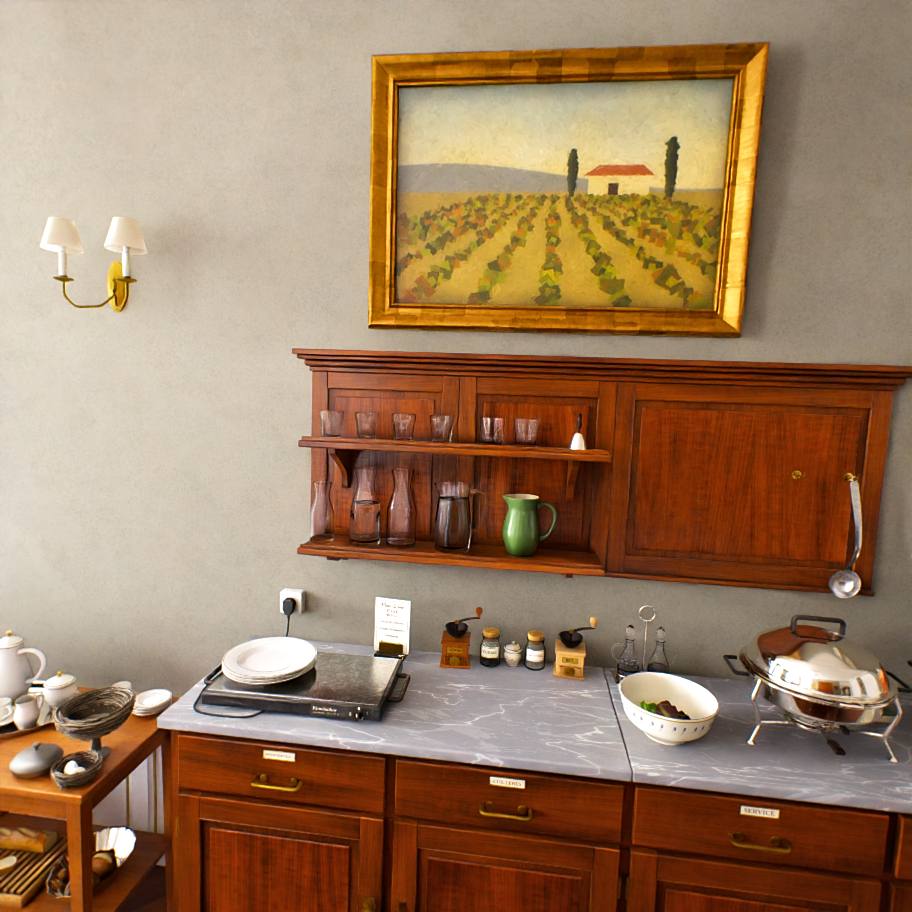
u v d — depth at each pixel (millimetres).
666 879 1400
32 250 2060
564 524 1904
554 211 1805
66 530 2148
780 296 1770
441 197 1842
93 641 2179
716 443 1821
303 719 1542
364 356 1892
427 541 1968
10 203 2053
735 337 1774
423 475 1947
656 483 1855
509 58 1732
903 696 1792
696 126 1723
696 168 1738
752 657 1552
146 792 2197
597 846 1419
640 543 1879
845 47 1685
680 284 1787
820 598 1839
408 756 1471
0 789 1517
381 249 1866
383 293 1890
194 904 1571
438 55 1750
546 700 1687
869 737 1559
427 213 1853
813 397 1770
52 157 2018
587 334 1848
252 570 2071
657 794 1383
